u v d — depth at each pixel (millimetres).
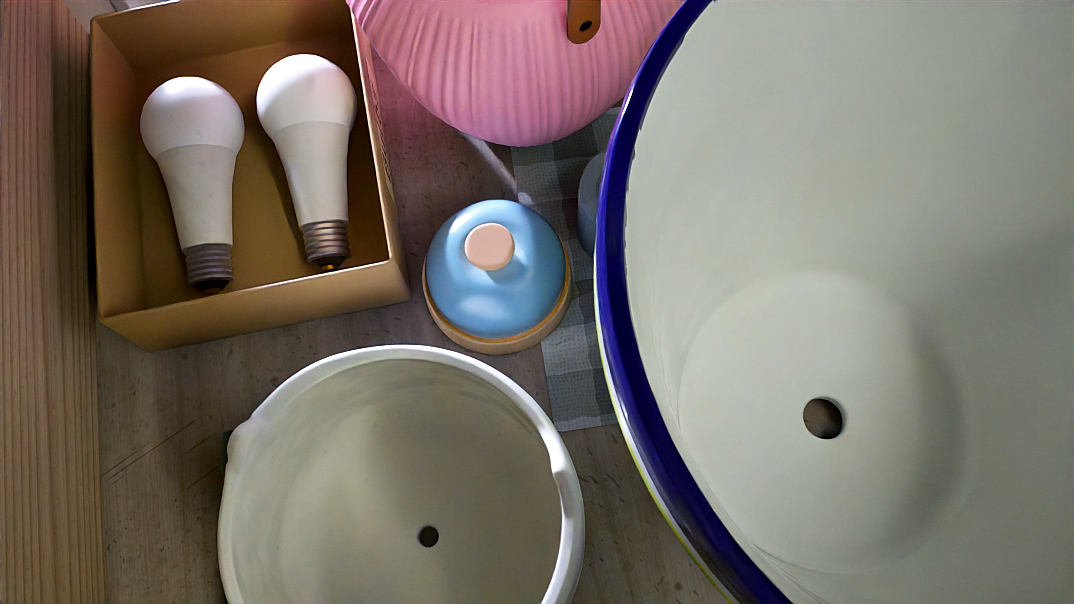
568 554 332
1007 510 413
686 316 428
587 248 516
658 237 303
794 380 480
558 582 329
